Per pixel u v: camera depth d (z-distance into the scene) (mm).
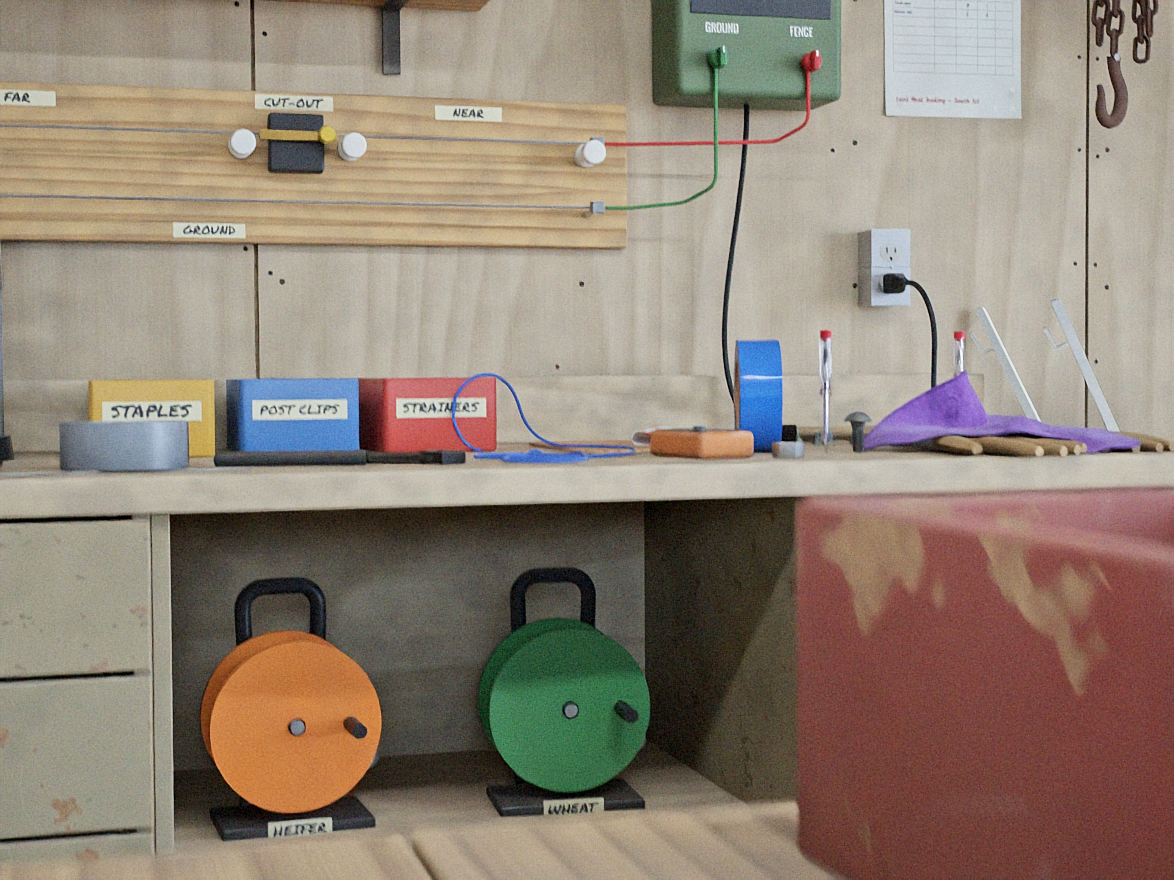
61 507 1655
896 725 439
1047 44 2607
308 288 2326
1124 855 350
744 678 2081
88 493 1661
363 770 1990
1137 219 2657
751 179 2489
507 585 2393
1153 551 343
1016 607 386
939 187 2568
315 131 2271
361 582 2339
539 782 2045
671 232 2460
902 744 437
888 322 2553
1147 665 342
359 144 2268
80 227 2227
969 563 404
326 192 2309
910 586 431
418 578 2360
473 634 2383
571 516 2415
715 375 2460
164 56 2268
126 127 2238
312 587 2061
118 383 2024
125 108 2237
